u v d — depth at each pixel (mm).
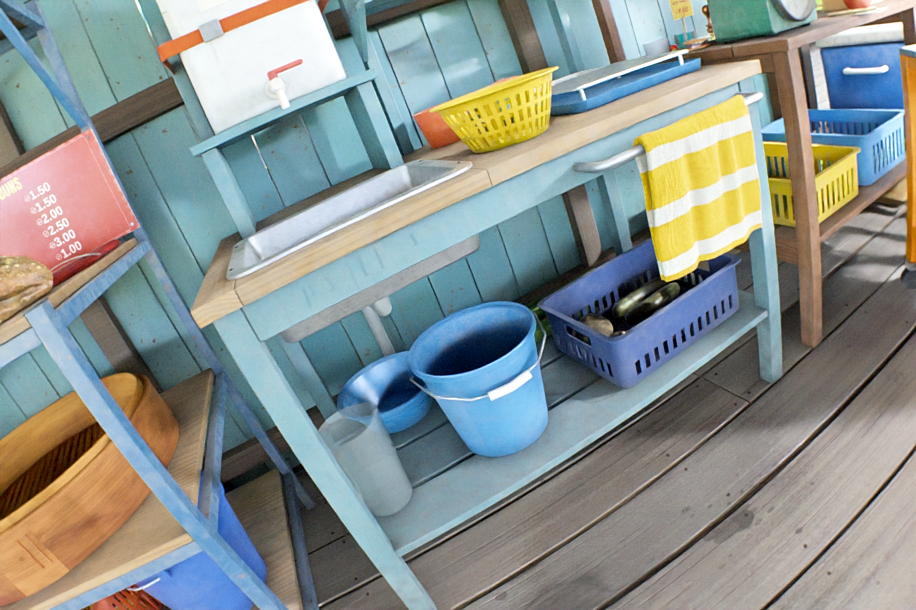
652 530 921
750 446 995
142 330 1236
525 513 1087
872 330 1112
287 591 897
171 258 1220
